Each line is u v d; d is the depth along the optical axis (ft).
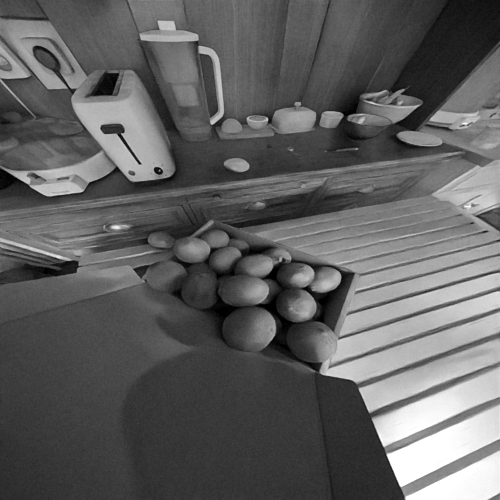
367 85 2.059
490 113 2.275
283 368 0.599
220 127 1.998
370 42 1.692
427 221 1.656
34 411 0.304
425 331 1.050
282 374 0.571
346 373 0.918
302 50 1.628
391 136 2.006
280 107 2.057
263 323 0.544
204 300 0.702
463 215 1.685
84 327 0.494
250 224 2.232
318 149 1.781
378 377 0.933
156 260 1.325
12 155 1.310
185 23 1.322
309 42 1.588
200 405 0.401
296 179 1.551
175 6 1.242
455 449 0.760
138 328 0.555
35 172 1.141
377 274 1.278
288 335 0.691
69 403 0.329
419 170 1.992
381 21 1.571
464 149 1.857
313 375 0.615
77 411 0.322
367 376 0.912
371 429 0.401
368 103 1.862
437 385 0.922
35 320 0.465
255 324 0.534
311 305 0.694
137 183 1.323
